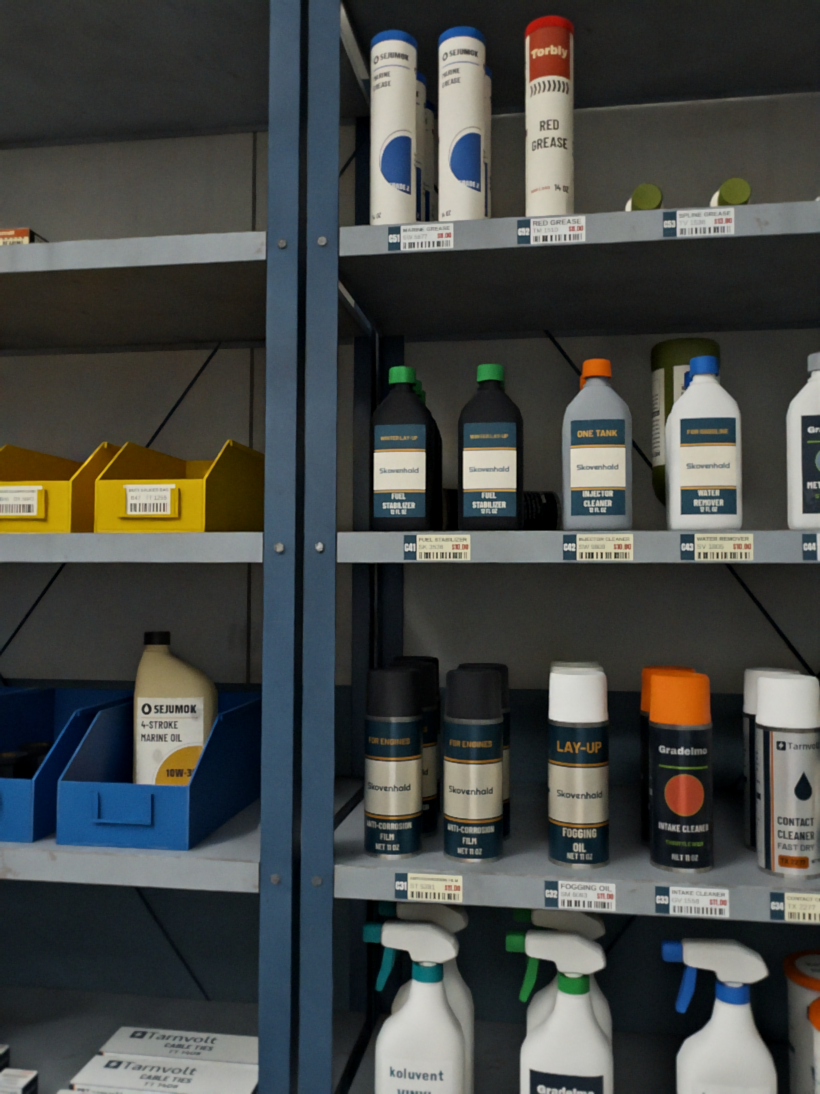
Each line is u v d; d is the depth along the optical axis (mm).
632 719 1426
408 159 1076
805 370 1415
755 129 1442
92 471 1157
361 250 1040
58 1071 1275
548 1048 1004
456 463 1489
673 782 997
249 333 1487
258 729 1324
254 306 1340
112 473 1138
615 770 1426
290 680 1029
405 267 1170
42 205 1618
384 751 1042
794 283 1227
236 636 1530
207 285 1245
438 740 1230
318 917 1012
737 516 999
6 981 1559
